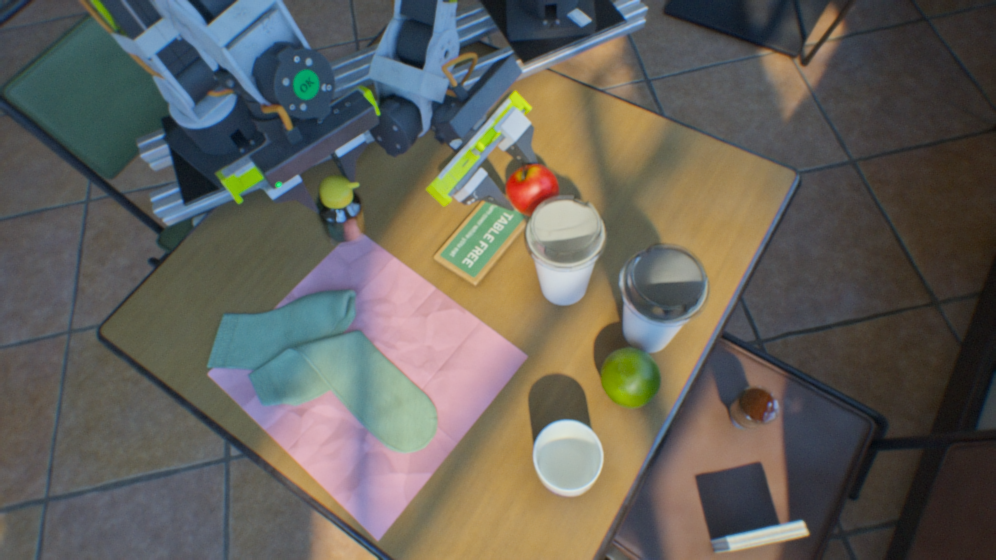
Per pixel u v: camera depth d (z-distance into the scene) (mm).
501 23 995
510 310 816
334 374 790
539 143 937
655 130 928
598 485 707
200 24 503
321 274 866
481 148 759
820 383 1030
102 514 1457
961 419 1274
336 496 727
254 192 943
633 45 1983
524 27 965
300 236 899
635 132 930
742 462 941
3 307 1744
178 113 854
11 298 1755
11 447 1553
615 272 827
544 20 968
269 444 763
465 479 723
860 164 1703
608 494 701
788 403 975
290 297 854
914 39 1885
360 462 743
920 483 1292
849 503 1324
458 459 734
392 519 710
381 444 750
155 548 1411
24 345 1682
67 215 1873
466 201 777
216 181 881
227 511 1435
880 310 1510
